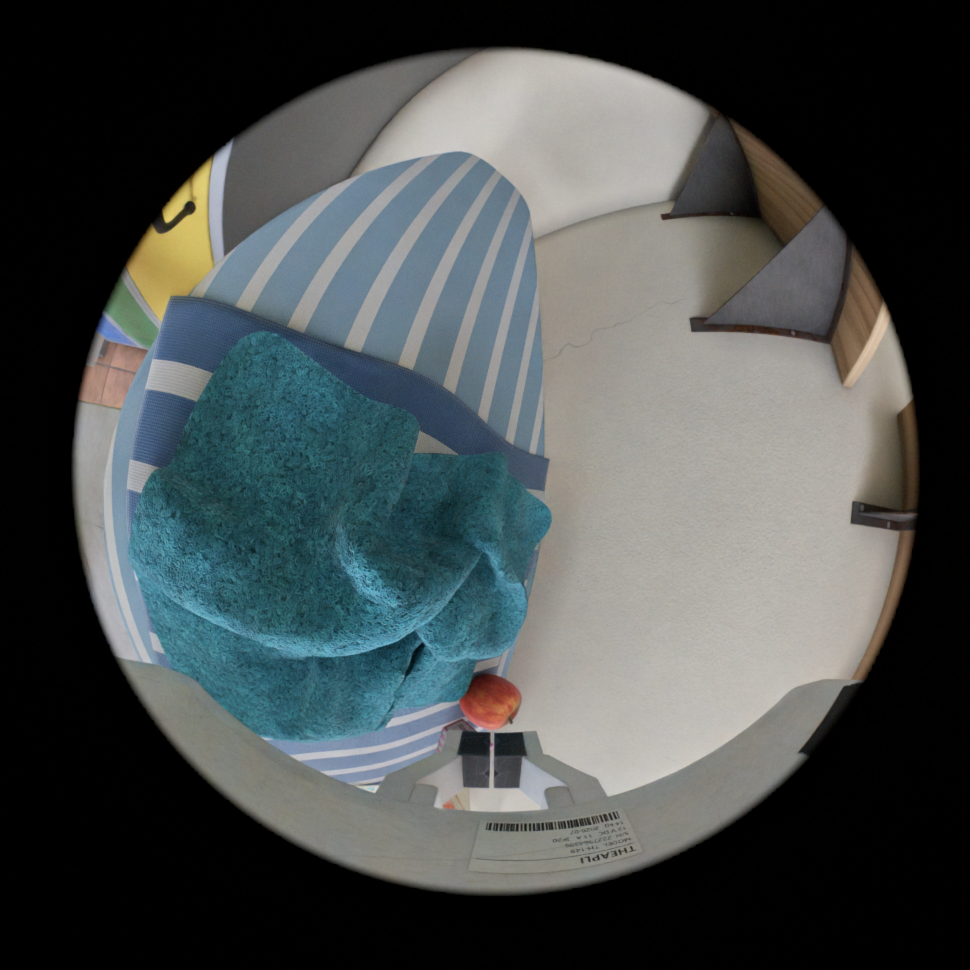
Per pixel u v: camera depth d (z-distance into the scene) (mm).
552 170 243
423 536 159
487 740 52
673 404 235
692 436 217
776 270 78
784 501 137
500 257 188
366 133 105
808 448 120
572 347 339
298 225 71
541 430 257
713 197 130
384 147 176
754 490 163
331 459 115
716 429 199
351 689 104
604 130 115
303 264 85
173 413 50
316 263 90
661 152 114
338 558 99
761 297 119
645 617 214
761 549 148
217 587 57
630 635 219
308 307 96
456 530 161
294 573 90
